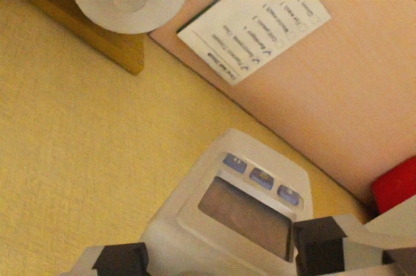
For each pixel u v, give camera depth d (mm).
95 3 363
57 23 406
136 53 454
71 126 342
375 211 843
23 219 261
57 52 381
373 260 88
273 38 541
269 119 644
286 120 649
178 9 377
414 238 235
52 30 394
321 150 702
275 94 613
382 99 642
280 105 628
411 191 704
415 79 623
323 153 708
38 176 289
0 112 294
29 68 342
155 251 114
